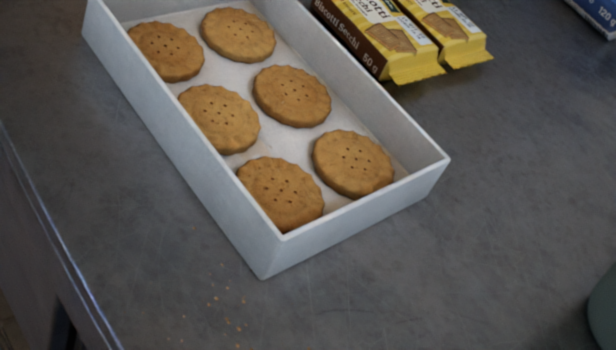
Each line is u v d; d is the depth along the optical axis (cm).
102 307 32.8
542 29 70.3
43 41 44.4
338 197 43.1
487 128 54.4
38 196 36.0
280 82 47.8
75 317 35.2
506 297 42.3
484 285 42.4
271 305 36.3
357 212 39.4
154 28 47.4
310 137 46.1
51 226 35.2
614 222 51.5
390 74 52.7
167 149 41.0
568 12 75.7
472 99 56.6
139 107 42.4
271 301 36.5
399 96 53.4
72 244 34.7
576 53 69.2
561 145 56.4
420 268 41.7
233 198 37.3
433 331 38.6
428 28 57.6
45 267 37.1
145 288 34.4
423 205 45.7
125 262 35.1
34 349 46.4
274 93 46.8
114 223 36.5
